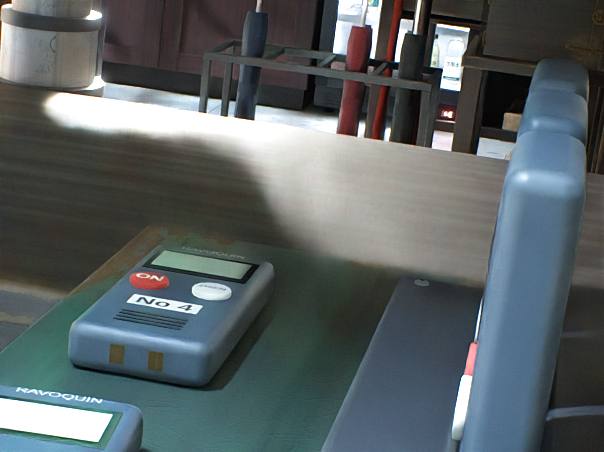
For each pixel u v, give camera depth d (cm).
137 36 572.7
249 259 70.6
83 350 59.9
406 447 43.7
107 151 128.3
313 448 55.5
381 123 358.5
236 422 57.0
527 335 36.7
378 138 359.5
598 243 117.2
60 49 180.1
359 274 77.3
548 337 36.7
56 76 181.1
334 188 124.7
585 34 301.8
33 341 62.8
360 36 326.8
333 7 556.5
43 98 146.9
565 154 37.9
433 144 541.8
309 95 585.3
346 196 122.5
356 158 136.6
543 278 36.2
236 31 564.3
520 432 37.5
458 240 113.3
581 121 43.3
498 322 36.8
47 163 121.9
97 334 59.7
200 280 66.7
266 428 56.8
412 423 45.5
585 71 53.5
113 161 125.1
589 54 302.8
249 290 66.4
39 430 49.1
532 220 35.9
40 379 58.9
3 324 95.4
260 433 56.3
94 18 182.1
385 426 45.0
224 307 63.5
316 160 134.0
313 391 60.9
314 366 63.7
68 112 141.9
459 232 115.6
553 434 43.7
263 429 56.6
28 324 93.0
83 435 49.2
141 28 571.5
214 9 563.6
